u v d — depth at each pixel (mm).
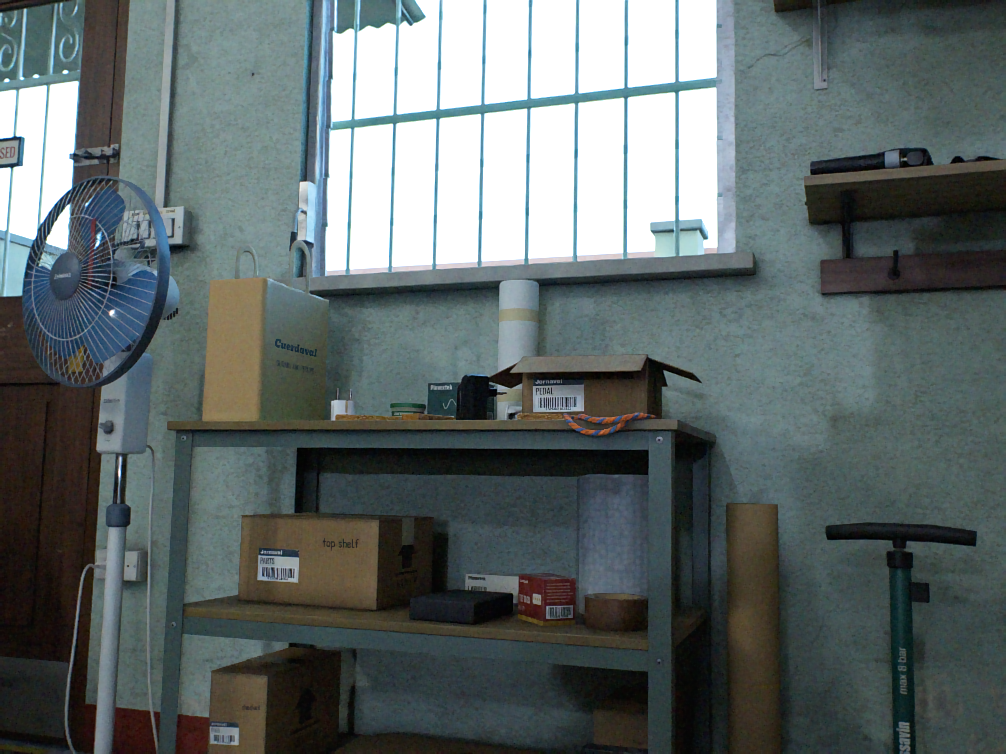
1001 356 1763
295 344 1910
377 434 1645
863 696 1776
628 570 1716
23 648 2405
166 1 2476
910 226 1837
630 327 1992
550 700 1962
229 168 2358
